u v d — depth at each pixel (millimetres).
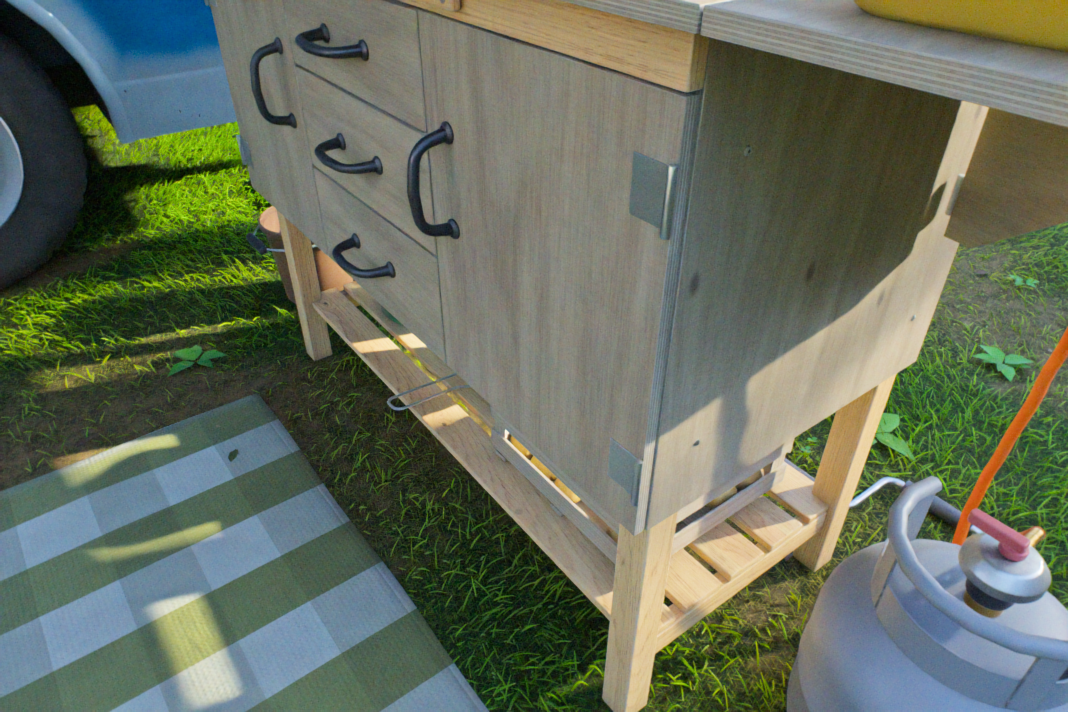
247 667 943
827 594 739
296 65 933
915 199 677
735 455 702
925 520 1149
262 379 1441
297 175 1071
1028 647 553
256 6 966
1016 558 613
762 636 983
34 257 1685
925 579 600
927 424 1319
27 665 945
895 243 695
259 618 1002
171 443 1285
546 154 566
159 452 1266
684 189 474
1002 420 1344
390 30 697
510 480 1034
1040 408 1372
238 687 921
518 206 623
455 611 1014
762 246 559
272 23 940
